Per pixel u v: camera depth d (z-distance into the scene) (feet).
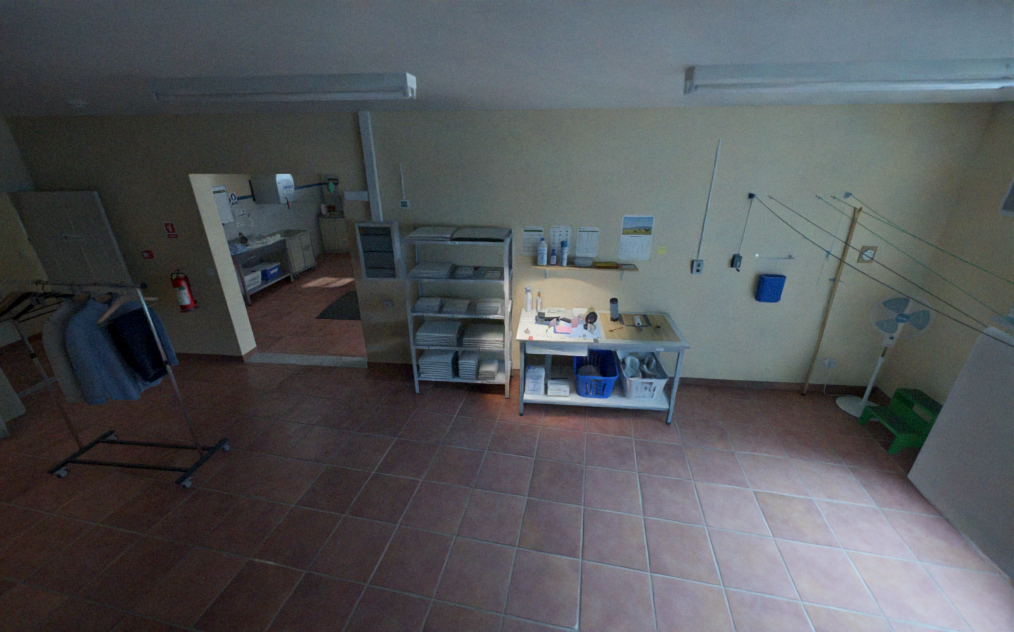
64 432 12.358
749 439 11.881
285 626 7.345
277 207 26.968
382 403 13.642
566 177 12.276
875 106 10.765
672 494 10.044
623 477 10.562
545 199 12.593
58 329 8.623
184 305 14.904
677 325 13.759
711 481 10.420
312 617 7.482
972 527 5.380
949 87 5.267
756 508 9.646
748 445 11.646
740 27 3.498
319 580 8.115
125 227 14.503
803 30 3.606
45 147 13.643
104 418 12.984
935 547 8.693
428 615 7.504
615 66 5.254
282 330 19.050
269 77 5.805
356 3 2.839
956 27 3.542
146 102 9.265
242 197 23.860
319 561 8.487
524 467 10.910
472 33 3.633
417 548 8.745
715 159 11.659
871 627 7.271
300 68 5.250
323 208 31.059
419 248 13.610
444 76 5.949
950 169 11.147
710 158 11.663
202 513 9.610
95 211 13.736
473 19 3.223
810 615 7.462
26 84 6.454
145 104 9.714
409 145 12.391
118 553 8.680
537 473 10.709
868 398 13.736
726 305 13.308
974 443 5.426
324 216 31.225
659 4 2.901
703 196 12.080
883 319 12.948
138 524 9.342
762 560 8.447
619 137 11.697
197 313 15.626
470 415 13.010
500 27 3.450
